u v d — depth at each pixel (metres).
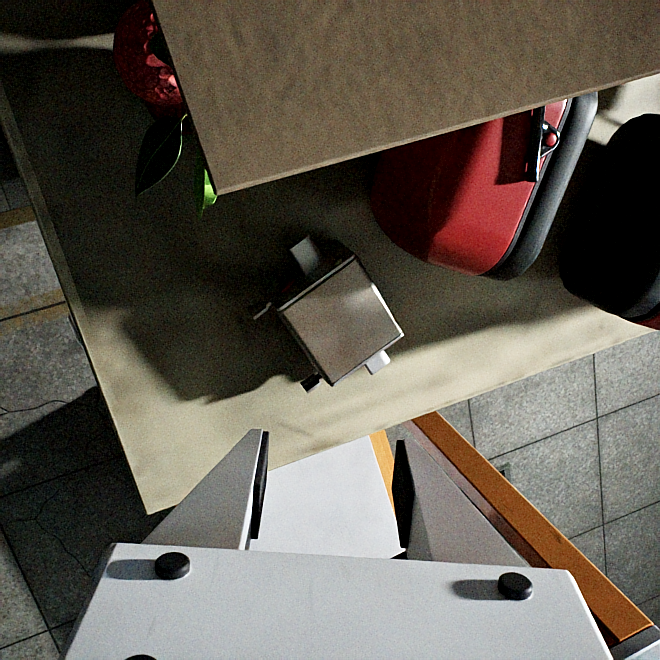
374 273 0.395
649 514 1.905
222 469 0.207
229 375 0.388
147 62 0.266
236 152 0.172
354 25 0.182
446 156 0.307
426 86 0.184
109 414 0.375
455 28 0.187
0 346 1.254
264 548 1.169
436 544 0.179
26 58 0.311
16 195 1.184
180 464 0.396
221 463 0.210
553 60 0.191
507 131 0.305
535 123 0.303
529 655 0.124
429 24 0.186
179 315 0.369
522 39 0.190
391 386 0.422
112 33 0.318
